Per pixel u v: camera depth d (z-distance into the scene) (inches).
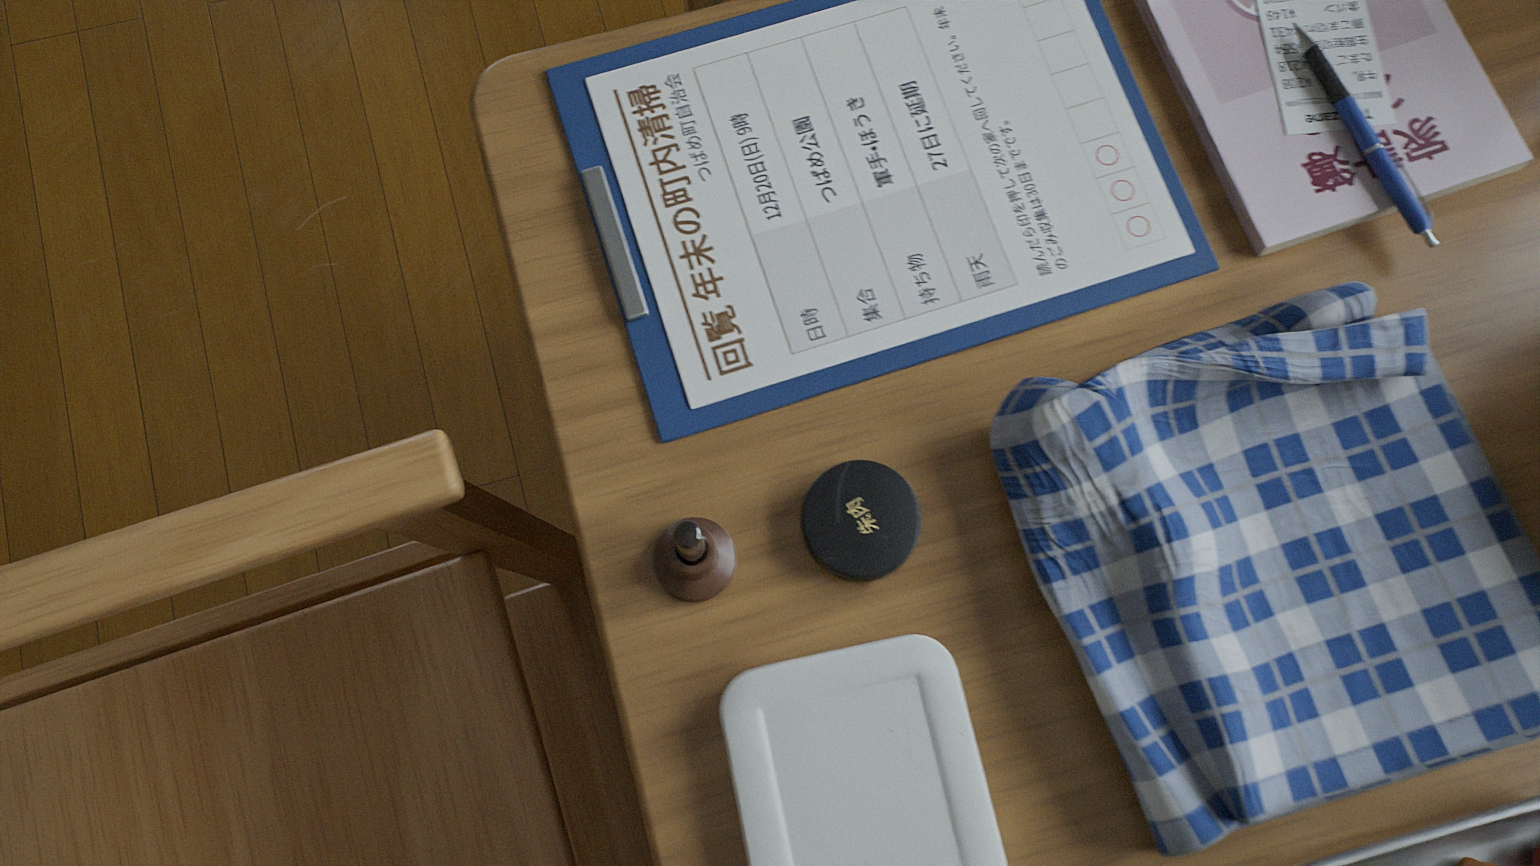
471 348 54.34
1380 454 24.04
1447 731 22.65
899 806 22.06
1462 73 26.29
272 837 29.17
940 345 24.96
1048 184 25.91
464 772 29.58
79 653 31.03
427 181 56.56
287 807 29.35
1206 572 22.48
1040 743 22.92
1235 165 25.70
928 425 24.61
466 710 29.97
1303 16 26.63
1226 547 23.07
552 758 38.54
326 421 53.37
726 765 22.78
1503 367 25.01
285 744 29.75
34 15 58.70
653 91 26.46
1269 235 25.27
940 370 24.93
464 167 56.77
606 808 38.14
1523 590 23.38
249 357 54.15
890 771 22.22
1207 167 26.21
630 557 23.83
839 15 27.00
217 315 54.68
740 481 24.27
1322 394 24.39
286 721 29.89
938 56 26.74
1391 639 23.16
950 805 22.05
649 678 23.20
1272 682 22.60
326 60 58.22
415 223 55.98
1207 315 25.29
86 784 29.49
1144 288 25.32
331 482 25.03
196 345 54.29
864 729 22.42
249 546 24.66
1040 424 22.86
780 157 26.05
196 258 55.42
